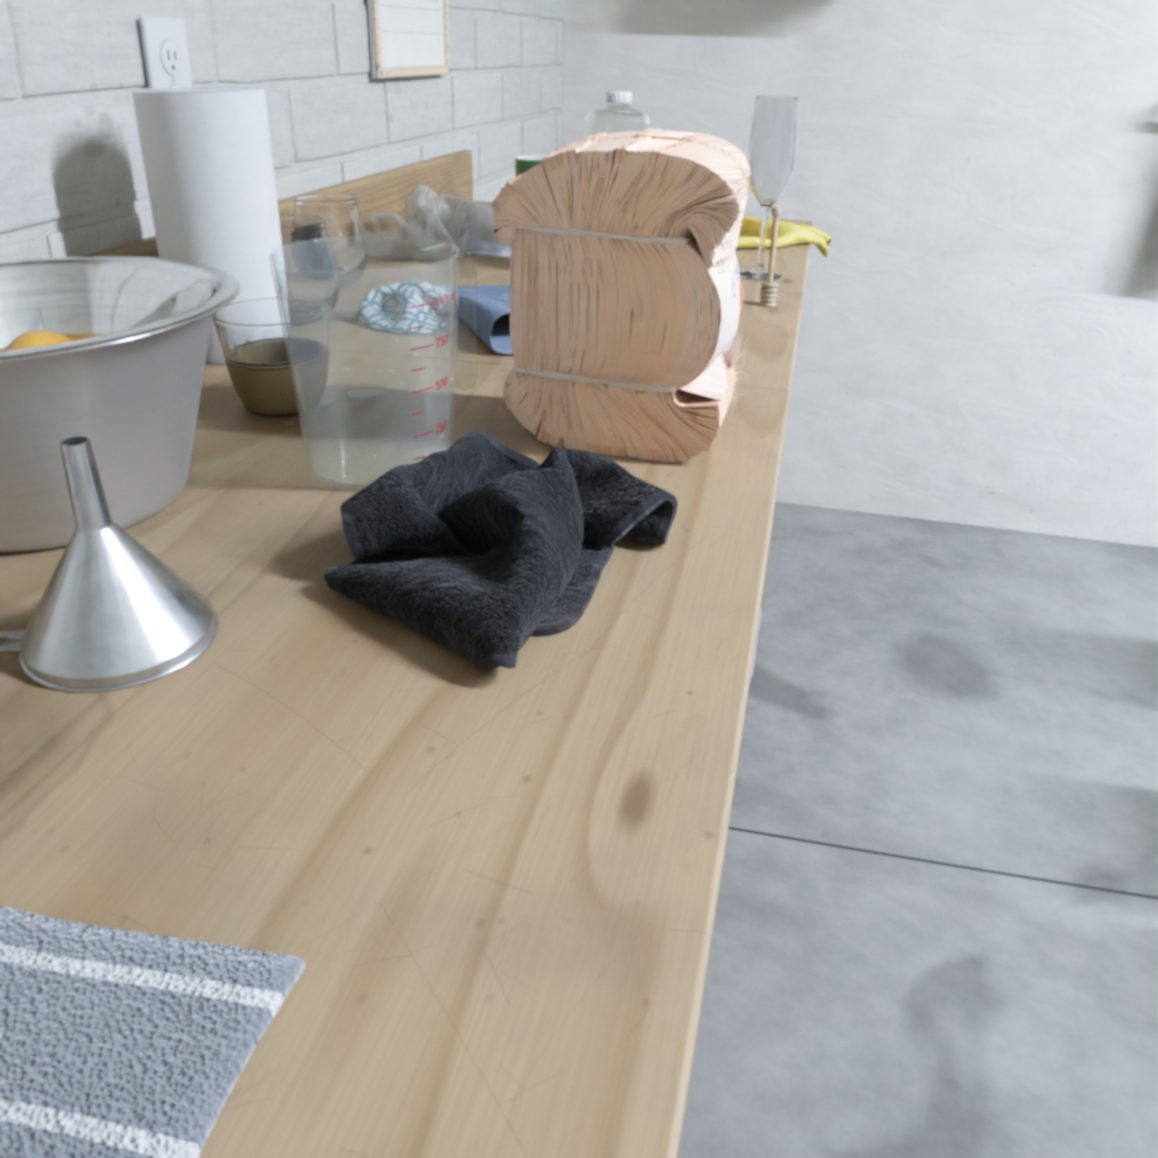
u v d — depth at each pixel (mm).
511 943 324
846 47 2200
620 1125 268
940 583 2376
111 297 670
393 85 1461
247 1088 275
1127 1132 1153
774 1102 1191
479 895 342
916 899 1487
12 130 776
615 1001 305
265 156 838
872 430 2615
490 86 1882
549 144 2339
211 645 477
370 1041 290
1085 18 2061
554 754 411
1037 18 2083
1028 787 1719
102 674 439
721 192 600
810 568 2429
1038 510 2611
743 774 1740
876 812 1658
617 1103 274
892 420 2589
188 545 570
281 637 485
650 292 642
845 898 1488
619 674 463
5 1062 273
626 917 335
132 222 939
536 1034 294
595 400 690
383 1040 290
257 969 305
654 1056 288
